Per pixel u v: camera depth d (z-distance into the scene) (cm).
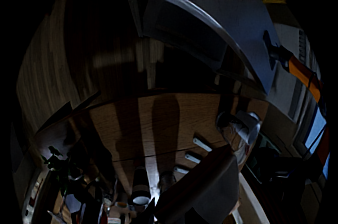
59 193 74.0
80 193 18.4
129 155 30.2
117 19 47.4
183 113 27.3
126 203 36.8
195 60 83.7
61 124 17.6
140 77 82.0
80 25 34.2
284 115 50.6
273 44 19.3
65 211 75.7
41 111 47.9
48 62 30.4
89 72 63.0
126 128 25.4
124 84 81.0
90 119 20.9
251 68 28.6
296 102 31.3
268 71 28.1
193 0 13.7
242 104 30.5
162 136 29.6
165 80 89.1
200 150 37.0
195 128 31.0
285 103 43.7
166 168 37.5
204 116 29.4
